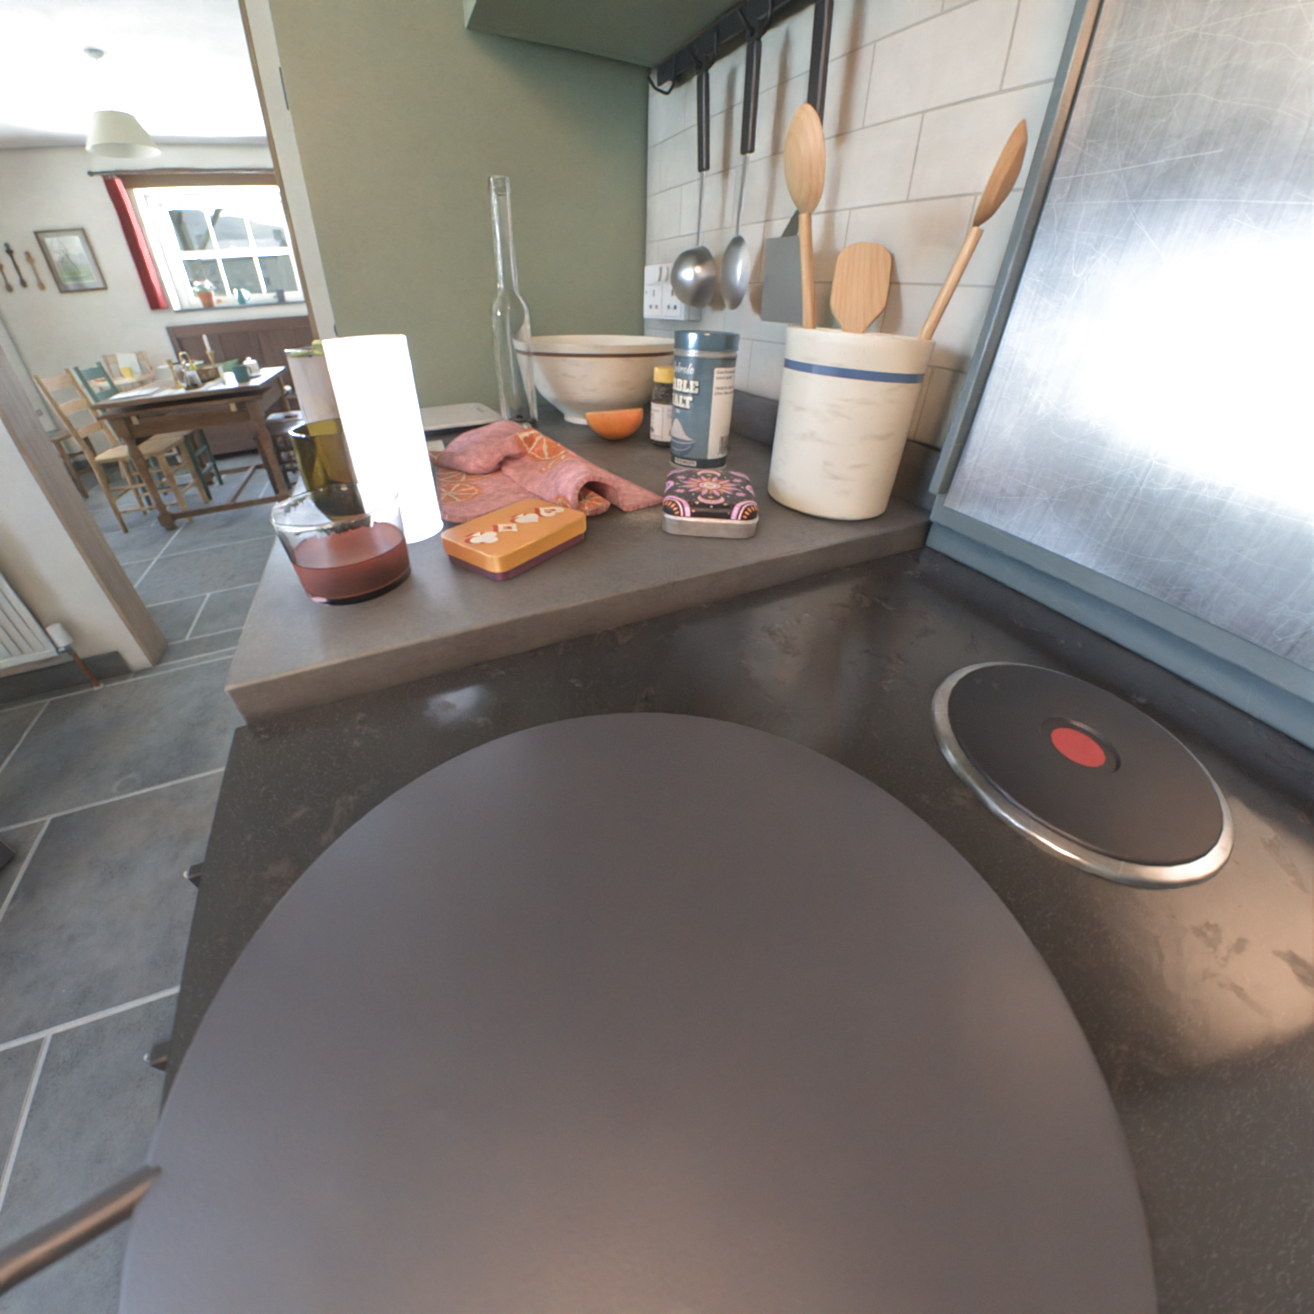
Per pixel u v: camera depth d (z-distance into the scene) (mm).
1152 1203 103
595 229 800
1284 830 199
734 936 157
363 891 165
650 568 363
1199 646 278
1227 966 152
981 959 148
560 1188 103
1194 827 196
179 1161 99
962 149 365
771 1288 88
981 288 391
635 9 528
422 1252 92
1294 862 185
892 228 445
